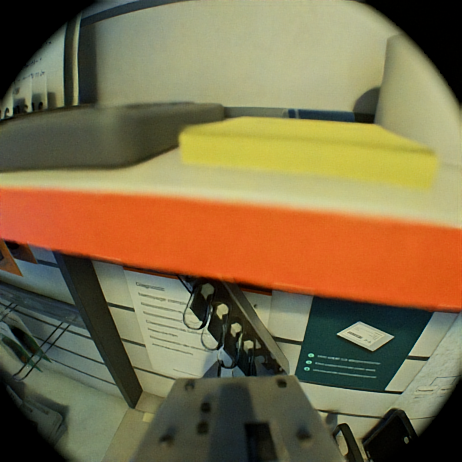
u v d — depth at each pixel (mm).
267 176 64
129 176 65
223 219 53
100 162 67
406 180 58
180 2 161
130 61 191
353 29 146
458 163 93
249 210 50
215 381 148
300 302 280
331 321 282
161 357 416
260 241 53
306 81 172
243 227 53
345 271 52
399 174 58
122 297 357
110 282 346
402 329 264
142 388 514
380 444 365
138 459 77
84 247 69
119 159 67
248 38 166
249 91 185
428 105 92
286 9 150
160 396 510
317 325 290
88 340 462
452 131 89
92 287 339
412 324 257
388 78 110
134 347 425
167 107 91
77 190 59
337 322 281
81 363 538
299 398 121
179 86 195
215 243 57
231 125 90
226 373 392
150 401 499
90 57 195
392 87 108
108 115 62
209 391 134
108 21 176
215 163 74
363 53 153
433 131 95
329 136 66
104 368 513
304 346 315
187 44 176
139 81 199
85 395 587
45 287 406
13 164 73
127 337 413
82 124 62
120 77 200
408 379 308
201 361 390
